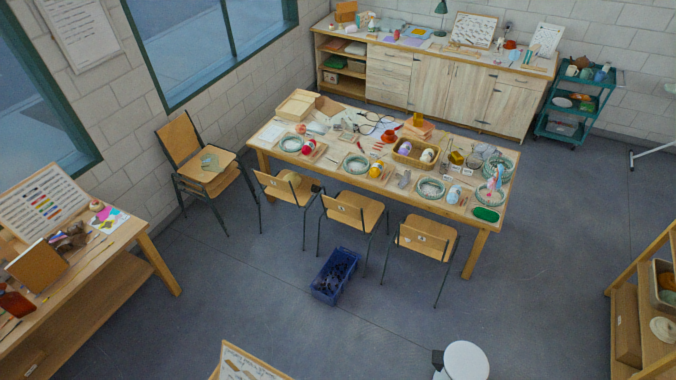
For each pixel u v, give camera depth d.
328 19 4.656
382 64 4.385
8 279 2.107
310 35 4.659
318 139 3.160
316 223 3.479
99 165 2.664
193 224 3.484
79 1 2.205
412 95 4.470
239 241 3.341
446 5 3.946
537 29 3.834
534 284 3.013
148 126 2.930
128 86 2.669
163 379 2.532
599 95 4.005
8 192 2.183
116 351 2.667
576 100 4.067
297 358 2.620
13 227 2.188
